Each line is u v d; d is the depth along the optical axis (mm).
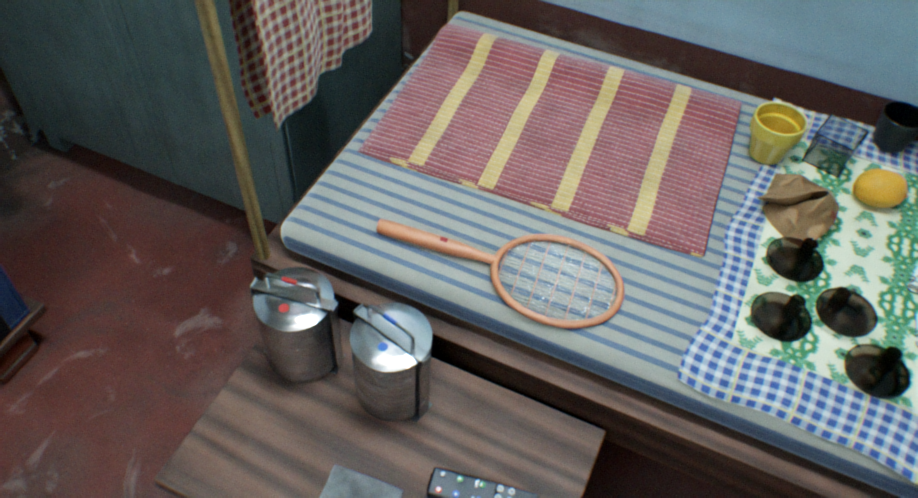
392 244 1448
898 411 1253
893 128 1587
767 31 1722
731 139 1650
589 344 1323
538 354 1392
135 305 1970
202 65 1704
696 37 1805
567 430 1321
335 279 1487
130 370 1850
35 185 2225
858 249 1469
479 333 1417
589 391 1347
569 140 1634
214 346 1899
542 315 1336
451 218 1493
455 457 1284
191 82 1763
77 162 2288
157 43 1719
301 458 1276
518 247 1452
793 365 1303
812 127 1690
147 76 1824
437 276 1403
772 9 1684
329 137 1972
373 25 1979
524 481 1261
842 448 1217
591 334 1332
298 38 1295
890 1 1570
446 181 1556
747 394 1265
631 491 1694
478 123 1660
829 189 1569
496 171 1565
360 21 1514
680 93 1702
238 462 1268
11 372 1818
